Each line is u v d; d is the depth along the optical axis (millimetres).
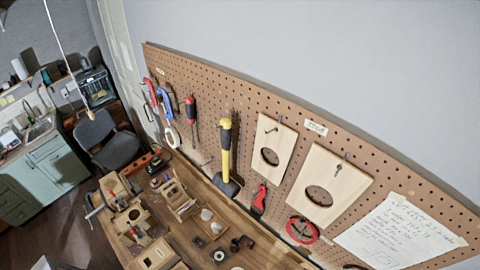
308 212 450
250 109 428
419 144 218
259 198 600
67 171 1584
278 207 579
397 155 255
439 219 209
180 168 1091
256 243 795
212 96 509
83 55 1578
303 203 447
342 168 315
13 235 1165
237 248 705
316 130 328
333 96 295
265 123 402
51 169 1411
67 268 804
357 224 365
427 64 163
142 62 837
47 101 1458
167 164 1085
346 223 391
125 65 1199
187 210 835
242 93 418
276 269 707
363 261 409
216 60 455
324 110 323
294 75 329
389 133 251
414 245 266
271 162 479
